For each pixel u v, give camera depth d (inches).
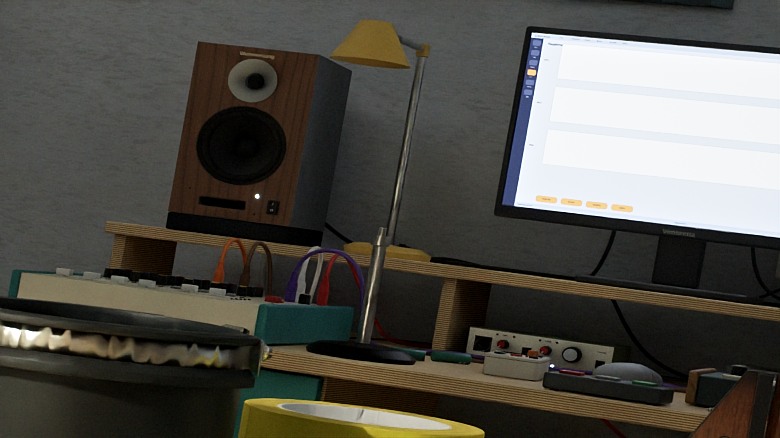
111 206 124.61
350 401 94.05
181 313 93.13
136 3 125.03
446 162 118.04
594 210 106.51
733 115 104.57
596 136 106.75
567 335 115.07
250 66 108.71
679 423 84.39
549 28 108.08
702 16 113.92
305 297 100.18
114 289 94.21
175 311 93.23
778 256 111.67
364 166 119.61
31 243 126.14
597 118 106.80
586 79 107.14
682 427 84.34
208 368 30.56
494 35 117.66
